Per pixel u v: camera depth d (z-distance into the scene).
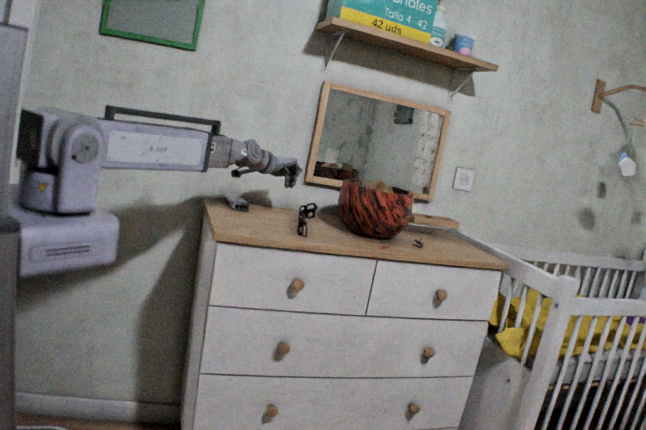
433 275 1.456
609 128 2.147
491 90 1.904
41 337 1.537
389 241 1.515
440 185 1.910
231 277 1.261
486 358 1.624
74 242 0.829
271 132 1.663
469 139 1.913
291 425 1.404
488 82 1.893
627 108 2.165
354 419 1.470
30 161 0.830
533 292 1.975
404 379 1.499
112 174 1.523
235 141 1.285
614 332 1.617
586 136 2.109
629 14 2.072
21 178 0.853
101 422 1.631
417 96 1.808
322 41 1.657
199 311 1.425
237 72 1.589
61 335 1.558
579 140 2.099
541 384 1.356
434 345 1.509
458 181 1.924
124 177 1.537
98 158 0.878
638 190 2.289
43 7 1.357
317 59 1.664
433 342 1.506
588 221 2.208
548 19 1.931
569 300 1.323
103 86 1.463
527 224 2.088
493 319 1.626
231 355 1.302
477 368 1.660
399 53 1.753
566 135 2.069
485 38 1.853
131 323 1.630
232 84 1.591
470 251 1.604
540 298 1.430
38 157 0.817
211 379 1.297
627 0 2.054
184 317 1.687
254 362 1.327
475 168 1.947
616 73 2.104
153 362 1.681
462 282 1.496
